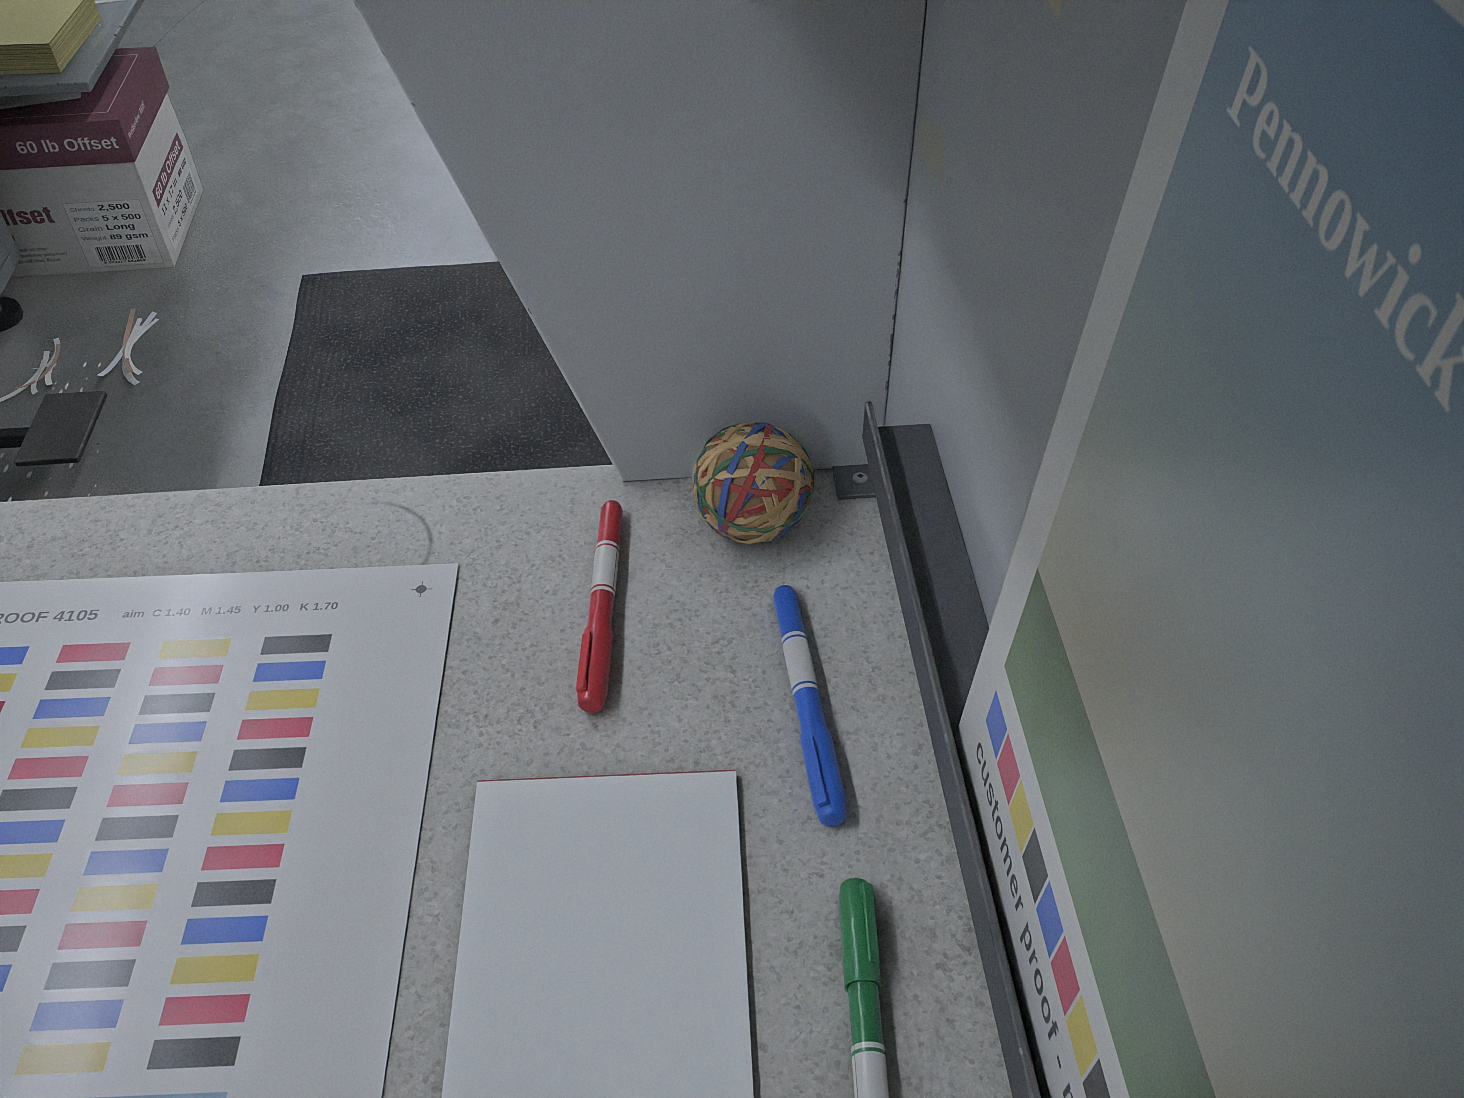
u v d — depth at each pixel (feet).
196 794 1.728
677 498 2.127
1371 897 0.623
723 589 1.983
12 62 7.075
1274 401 0.706
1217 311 0.771
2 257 7.525
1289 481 0.692
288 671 1.875
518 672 1.873
